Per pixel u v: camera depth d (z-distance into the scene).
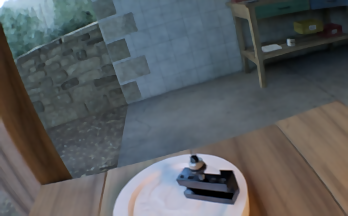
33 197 0.623
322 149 0.382
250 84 2.576
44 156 0.675
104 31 2.606
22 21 13.806
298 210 0.296
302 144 0.414
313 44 2.288
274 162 0.401
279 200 0.326
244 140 0.483
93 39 2.658
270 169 0.389
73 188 0.486
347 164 0.327
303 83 2.259
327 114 0.462
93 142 2.393
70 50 2.666
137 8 2.541
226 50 2.821
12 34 12.806
